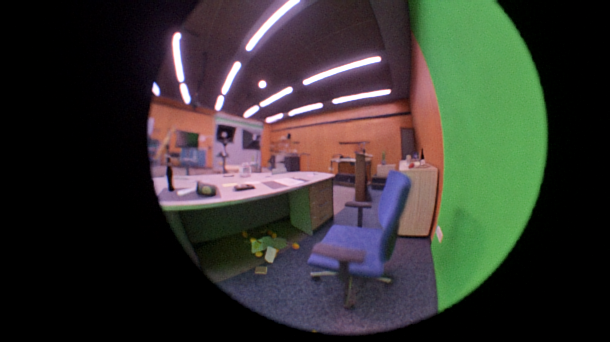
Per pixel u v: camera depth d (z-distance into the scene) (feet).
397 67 6.677
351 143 13.092
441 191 2.772
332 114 14.889
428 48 2.633
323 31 4.226
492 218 0.549
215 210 1.649
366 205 2.826
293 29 3.837
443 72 2.172
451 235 1.448
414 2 1.922
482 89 0.936
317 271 1.896
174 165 4.389
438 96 2.924
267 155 20.138
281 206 3.943
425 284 1.019
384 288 1.261
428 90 3.883
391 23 3.563
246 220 2.467
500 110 0.650
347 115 13.911
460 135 1.831
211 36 2.148
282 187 3.009
